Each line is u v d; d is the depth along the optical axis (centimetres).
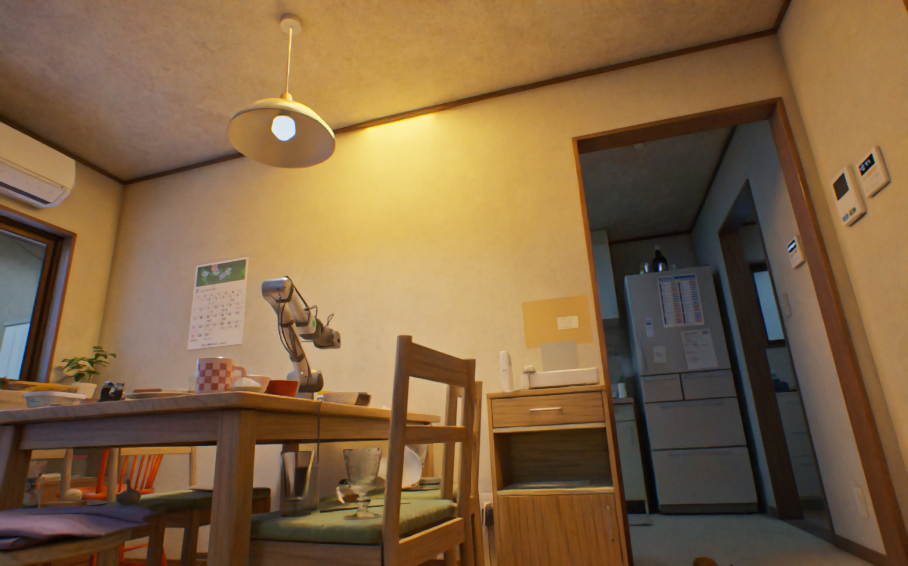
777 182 253.0
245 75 246.9
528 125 257.1
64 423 119.8
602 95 249.3
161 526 154.2
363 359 249.0
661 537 278.9
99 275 311.4
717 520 321.6
